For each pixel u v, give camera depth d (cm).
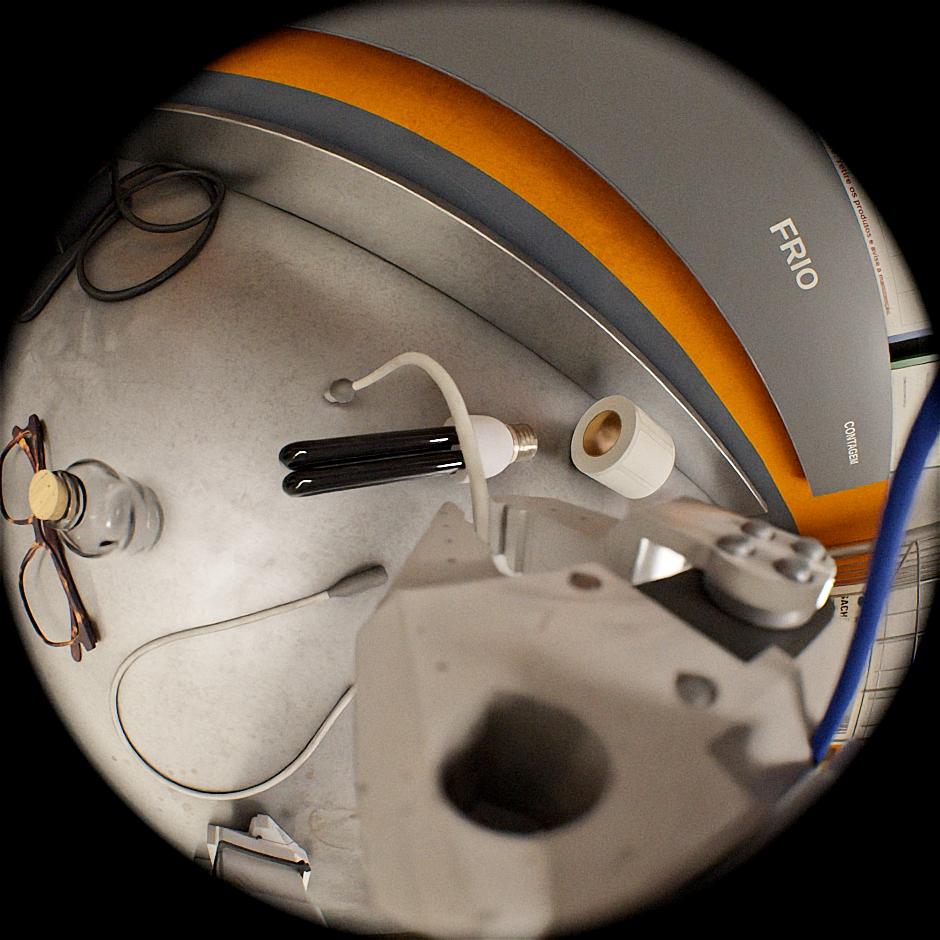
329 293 22.0
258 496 17.6
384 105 13.9
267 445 18.4
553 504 9.6
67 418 11.3
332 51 9.5
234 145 14.5
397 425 22.9
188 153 14.1
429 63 9.7
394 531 21.4
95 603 10.8
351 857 13.4
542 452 28.9
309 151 15.9
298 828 12.7
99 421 12.7
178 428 15.6
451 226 20.9
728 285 17.2
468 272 24.5
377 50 9.8
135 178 13.3
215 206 16.7
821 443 25.2
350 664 18.1
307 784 14.4
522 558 9.5
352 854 13.5
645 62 7.0
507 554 9.8
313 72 10.9
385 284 24.5
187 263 16.6
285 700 15.6
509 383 28.6
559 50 7.9
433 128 15.4
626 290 23.7
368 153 17.5
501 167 17.4
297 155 16.1
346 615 18.8
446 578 5.5
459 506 24.0
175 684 12.4
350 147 17.0
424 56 9.2
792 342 18.2
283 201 20.0
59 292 10.3
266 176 17.7
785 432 29.9
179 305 16.2
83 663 9.1
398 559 21.1
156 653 12.3
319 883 11.1
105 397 13.0
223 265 18.1
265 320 19.4
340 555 19.4
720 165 10.6
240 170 16.8
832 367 17.6
